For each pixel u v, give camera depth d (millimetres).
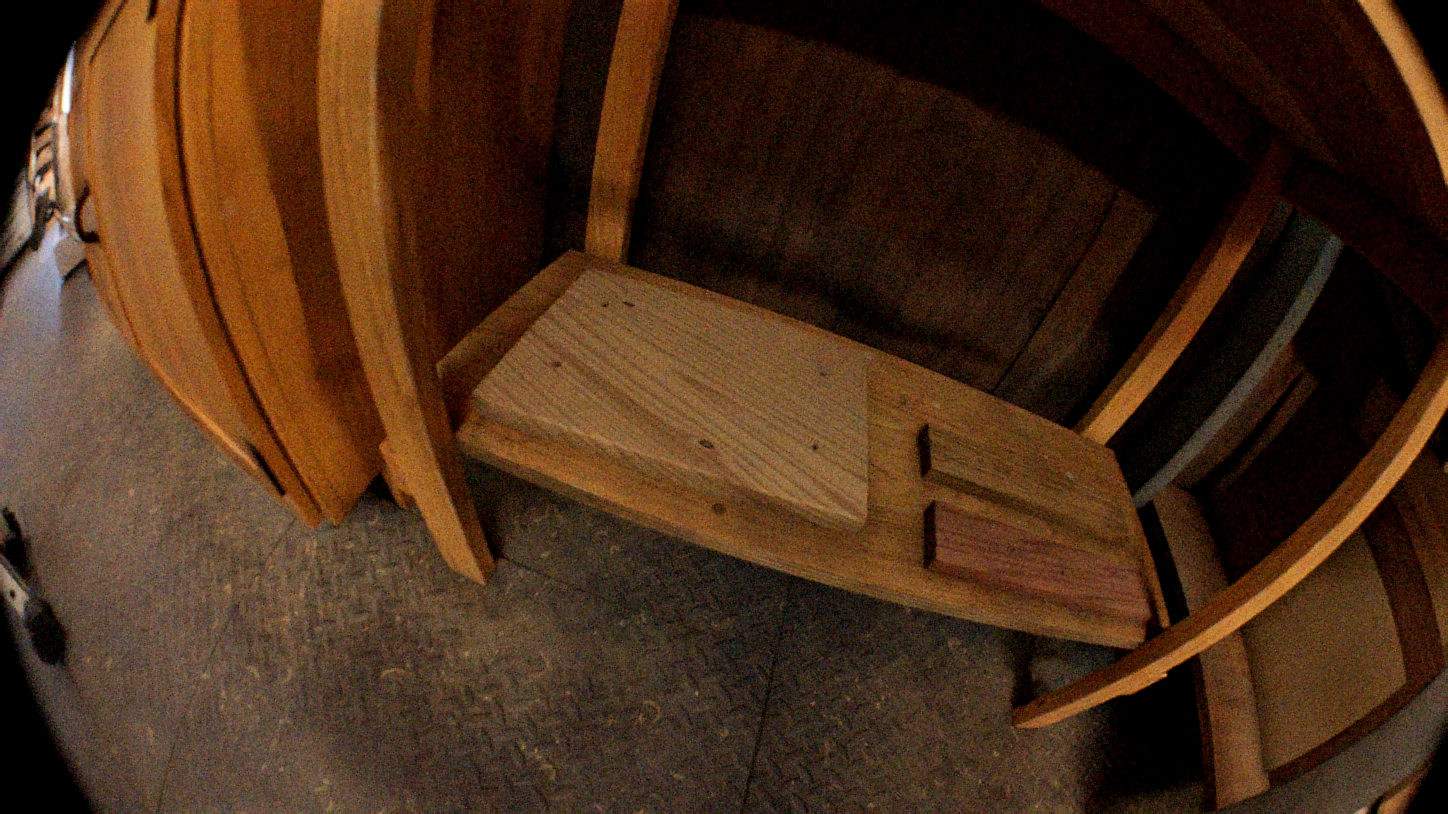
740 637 494
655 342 424
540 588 470
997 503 421
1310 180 212
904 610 565
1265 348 366
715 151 496
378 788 259
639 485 340
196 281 148
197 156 107
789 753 409
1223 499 561
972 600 337
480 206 434
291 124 169
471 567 422
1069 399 601
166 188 97
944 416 499
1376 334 297
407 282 214
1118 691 362
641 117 430
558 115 489
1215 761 258
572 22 405
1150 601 377
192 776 128
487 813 288
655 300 472
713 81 441
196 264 144
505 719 361
